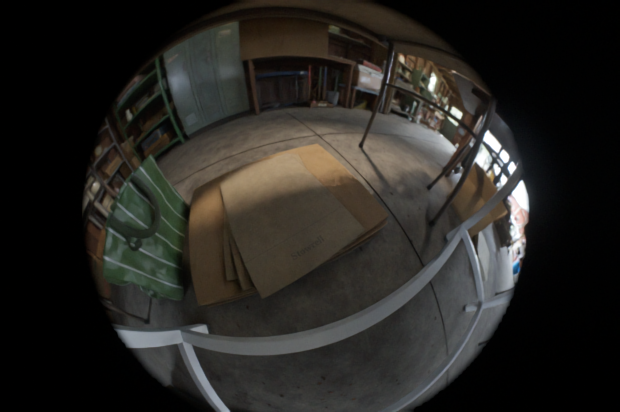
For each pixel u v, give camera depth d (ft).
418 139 3.633
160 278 0.583
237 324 0.781
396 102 5.538
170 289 0.649
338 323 0.559
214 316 0.780
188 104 2.160
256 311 0.879
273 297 0.965
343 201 1.226
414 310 0.779
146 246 0.513
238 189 1.253
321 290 1.009
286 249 0.930
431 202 1.594
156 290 0.468
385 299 0.622
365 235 1.078
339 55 3.111
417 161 2.342
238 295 0.786
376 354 0.581
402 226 1.346
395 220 1.394
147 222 0.558
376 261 1.135
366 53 2.733
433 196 1.683
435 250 1.129
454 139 8.007
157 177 0.727
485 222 0.654
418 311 0.758
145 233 0.468
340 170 1.482
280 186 1.267
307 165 1.518
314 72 4.026
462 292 0.649
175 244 0.974
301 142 2.325
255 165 1.470
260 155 2.082
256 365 0.540
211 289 0.746
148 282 0.410
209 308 0.816
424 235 1.263
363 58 3.187
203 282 0.765
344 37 1.605
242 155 2.121
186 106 2.167
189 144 3.039
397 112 7.159
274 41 0.484
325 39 0.537
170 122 2.806
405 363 0.386
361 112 4.558
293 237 0.983
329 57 2.268
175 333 0.281
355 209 1.178
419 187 1.777
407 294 0.571
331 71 4.024
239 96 3.092
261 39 0.405
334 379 0.457
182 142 3.208
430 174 2.100
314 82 4.326
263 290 0.761
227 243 0.960
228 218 1.062
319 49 0.699
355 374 0.466
